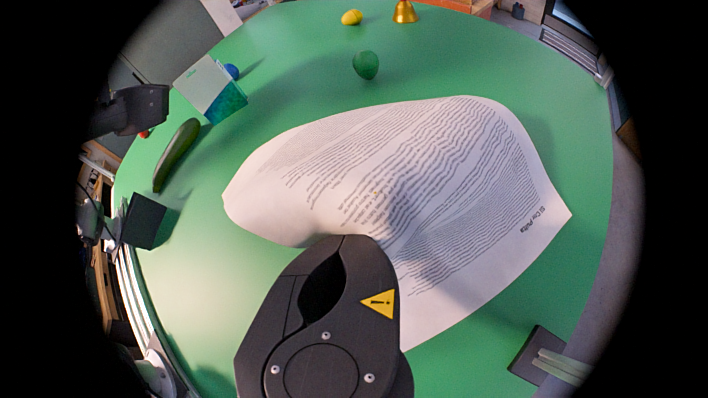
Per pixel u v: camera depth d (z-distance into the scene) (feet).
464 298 0.654
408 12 1.232
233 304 0.810
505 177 0.603
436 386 0.560
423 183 0.451
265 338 0.237
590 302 2.390
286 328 0.252
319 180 0.452
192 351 0.755
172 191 1.175
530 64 0.959
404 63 1.109
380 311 0.267
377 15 1.434
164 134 1.545
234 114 1.274
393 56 1.153
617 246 2.491
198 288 0.873
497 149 0.564
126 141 5.035
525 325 0.563
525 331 0.554
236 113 1.272
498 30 1.135
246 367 0.196
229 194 0.745
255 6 2.676
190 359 0.739
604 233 0.562
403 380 0.212
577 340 2.210
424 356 0.613
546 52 0.984
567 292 0.550
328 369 0.200
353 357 0.212
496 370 0.529
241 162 1.082
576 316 0.499
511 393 0.469
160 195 1.208
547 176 0.678
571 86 0.845
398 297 0.289
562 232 0.635
